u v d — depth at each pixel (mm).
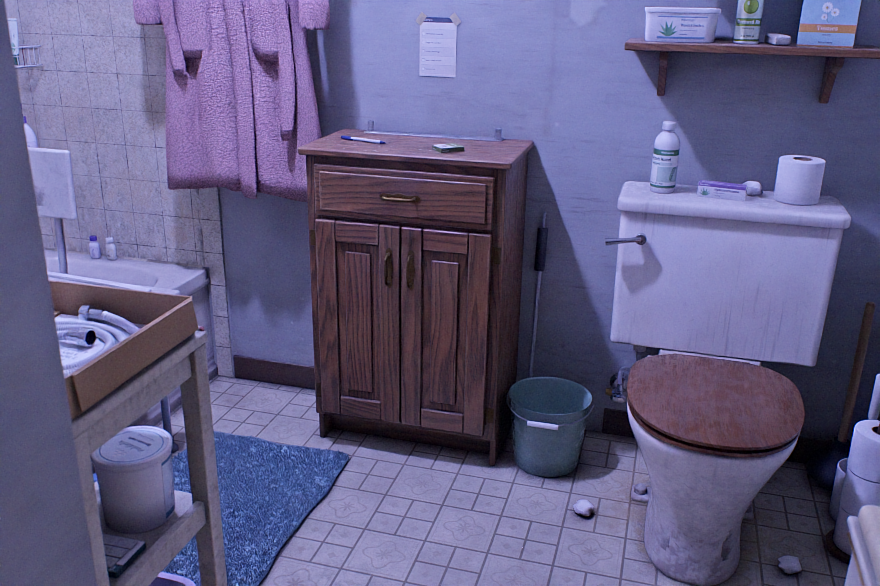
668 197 2011
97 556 1119
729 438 1644
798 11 1970
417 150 2084
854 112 2008
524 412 2190
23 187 873
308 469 2242
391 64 2287
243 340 2734
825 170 2069
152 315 1327
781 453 1674
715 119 2101
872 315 2053
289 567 1888
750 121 2080
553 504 2131
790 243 1930
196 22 2245
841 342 2198
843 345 2200
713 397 1795
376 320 2211
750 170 2119
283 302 2642
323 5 2134
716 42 1964
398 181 2052
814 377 2249
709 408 1749
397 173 2052
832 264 1922
